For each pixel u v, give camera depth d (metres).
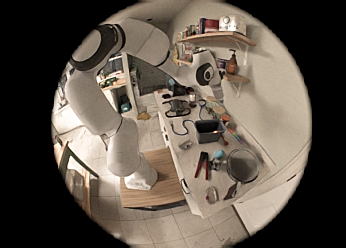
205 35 0.517
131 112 2.638
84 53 0.079
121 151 0.255
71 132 1.932
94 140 1.810
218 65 0.670
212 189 0.480
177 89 1.227
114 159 0.232
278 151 0.443
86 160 1.381
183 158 0.654
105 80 2.172
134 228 0.714
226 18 0.327
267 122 0.521
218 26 0.460
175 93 1.254
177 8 0.878
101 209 0.784
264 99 0.506
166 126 0.885
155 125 2.239
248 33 0.382
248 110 0.675
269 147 0.522
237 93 0.734
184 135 0.809
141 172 0.407
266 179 0.534
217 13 0.482
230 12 0.368
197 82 0.364
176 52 1.617
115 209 0.868
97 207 0.782
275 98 0.418
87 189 0.810
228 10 0.366
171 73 0.394
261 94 0.519
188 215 0.946
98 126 0.204
